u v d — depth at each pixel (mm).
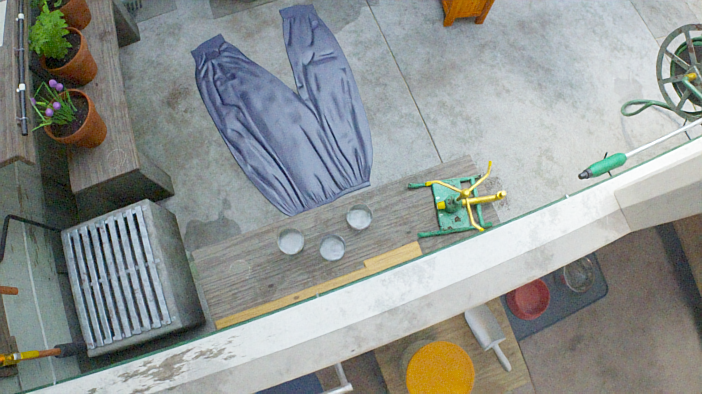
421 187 1195
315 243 1141
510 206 1637
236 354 616
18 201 1170
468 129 1713
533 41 1849
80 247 1241
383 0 1861
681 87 1296
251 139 1651
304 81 1723
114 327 1183
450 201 1124
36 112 1432
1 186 1099
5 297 970
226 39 1771
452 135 1702
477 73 1784
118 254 1241
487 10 1755
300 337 627
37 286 1136
